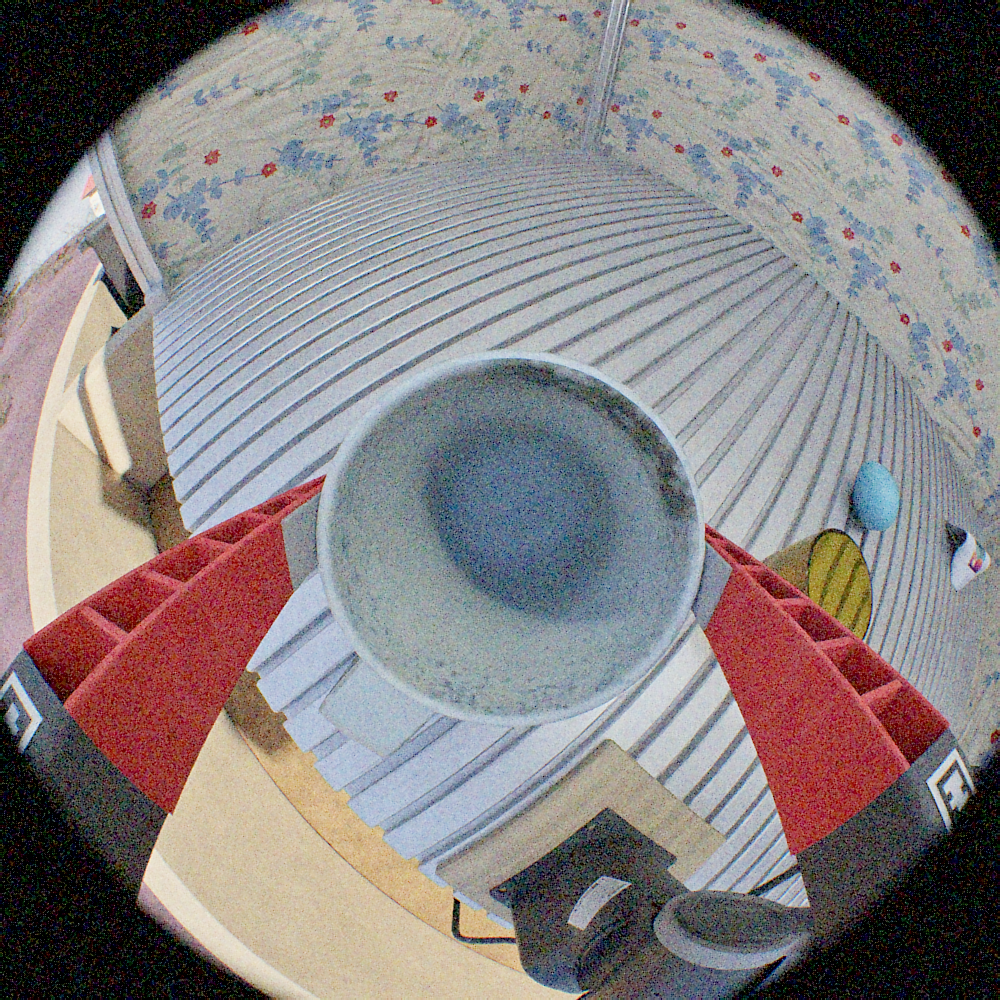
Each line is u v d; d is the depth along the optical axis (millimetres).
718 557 74
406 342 295
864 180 233
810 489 286
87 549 536
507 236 393
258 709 852
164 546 1002
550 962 64
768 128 314
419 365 286
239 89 144
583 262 385
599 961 57
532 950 75
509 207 425
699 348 328
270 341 291
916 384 415
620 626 100
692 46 225
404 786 170
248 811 541
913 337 367
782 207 452
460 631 118
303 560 75
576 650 105
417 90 338
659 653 80
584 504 160
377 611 96
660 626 83
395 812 162
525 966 64
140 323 639
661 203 513
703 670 221
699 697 202
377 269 346
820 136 234
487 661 108
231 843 388
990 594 230
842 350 398
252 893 289
